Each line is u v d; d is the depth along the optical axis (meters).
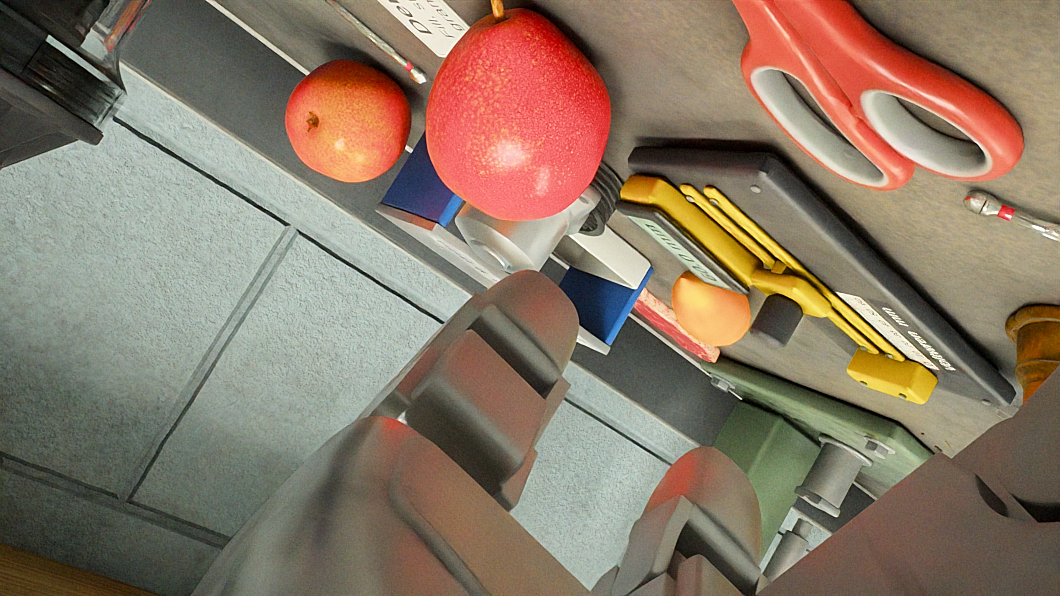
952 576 0.055
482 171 0.339
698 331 0.531
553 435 0.898
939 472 0.065
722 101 0.330
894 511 0.066
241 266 0.701
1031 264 0.314
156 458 0.700
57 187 0.624
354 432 0.107
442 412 0.137
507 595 0.092
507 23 0.329
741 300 0.534
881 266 0.370
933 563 0.058
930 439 0.666
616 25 0.320
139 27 0.611
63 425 0.660
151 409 0.690
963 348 0.405
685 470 0.197
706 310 0.510
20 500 0.656
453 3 0.386
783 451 0.826
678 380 0.944
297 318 0.734
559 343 0.183
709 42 0.294
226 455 0.729
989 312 0.375
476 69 0.329
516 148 0.330
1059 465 0.056
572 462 0.918
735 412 0.854
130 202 0.650
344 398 0.771
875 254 0.369
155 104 0.644
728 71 0.305
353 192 0.715
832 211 0.355
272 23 0.598
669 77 0.336
